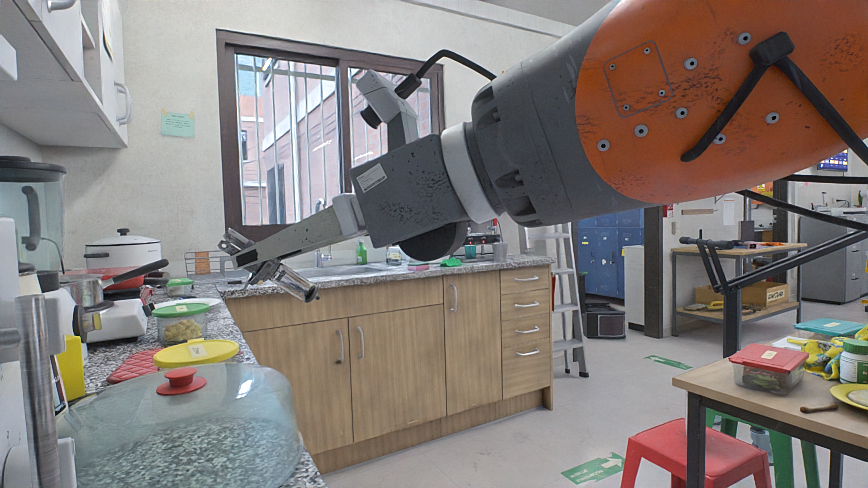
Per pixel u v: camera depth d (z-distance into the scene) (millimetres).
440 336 2188
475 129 254
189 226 2097
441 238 289
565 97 224
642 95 206
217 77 2136
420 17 2672
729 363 1176
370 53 2544
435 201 272
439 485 1896
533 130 231
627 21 213
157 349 870
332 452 1999
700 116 199
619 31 214
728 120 191
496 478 1933
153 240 1720
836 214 5076
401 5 2607
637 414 2492
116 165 1946
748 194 300
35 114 1303
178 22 2046
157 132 2020
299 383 1852
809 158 202
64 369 640
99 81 1301
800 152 198
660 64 200
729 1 186
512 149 238
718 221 4386
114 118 1547
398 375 2080
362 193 288
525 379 2473
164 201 2043
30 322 214
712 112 197
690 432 1085
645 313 4027
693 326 4205
